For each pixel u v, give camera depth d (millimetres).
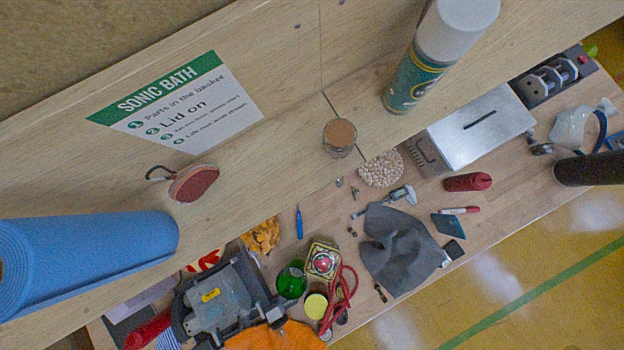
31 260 228
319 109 479
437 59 286
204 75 275
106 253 301
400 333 1554
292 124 476
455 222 668
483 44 488
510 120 646
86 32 197
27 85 210
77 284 273
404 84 366
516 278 1581
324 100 481
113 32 207
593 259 1584
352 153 464
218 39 242
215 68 275
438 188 832
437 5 244
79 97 224
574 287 1564
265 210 454
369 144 466
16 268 227
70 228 274
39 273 232
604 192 1642
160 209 460
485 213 815
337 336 775
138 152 345
